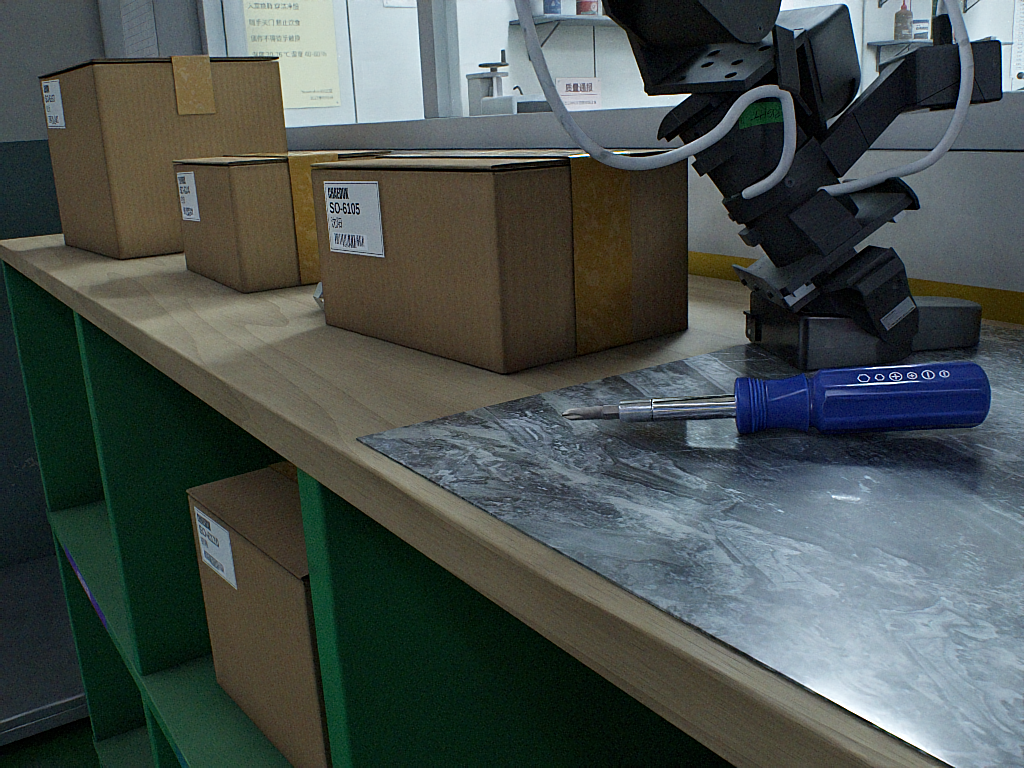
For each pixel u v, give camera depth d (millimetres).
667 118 532
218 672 1066
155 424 1053
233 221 858
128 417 1035
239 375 581
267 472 1055
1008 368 513
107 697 1723
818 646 258
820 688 239
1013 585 284
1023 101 617
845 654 253
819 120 546
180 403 1065
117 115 1128
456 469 404
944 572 294
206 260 967
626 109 935
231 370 595
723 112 518
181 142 1181
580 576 307
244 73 1214
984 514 334
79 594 1659
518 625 576
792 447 410
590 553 321
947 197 654
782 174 506
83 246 1291
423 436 448
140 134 1149
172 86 1161
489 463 409
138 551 1070
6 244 1437
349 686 515
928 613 271
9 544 2670
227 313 783
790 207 526
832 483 369
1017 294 626
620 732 648
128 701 1747
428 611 536
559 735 615
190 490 1013
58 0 2472
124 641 1179
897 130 697
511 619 572
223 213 881
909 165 512
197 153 1196
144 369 1035
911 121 687
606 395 500
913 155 669
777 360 552
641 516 348
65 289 1004
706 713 256
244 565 917
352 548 500
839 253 501
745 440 422
